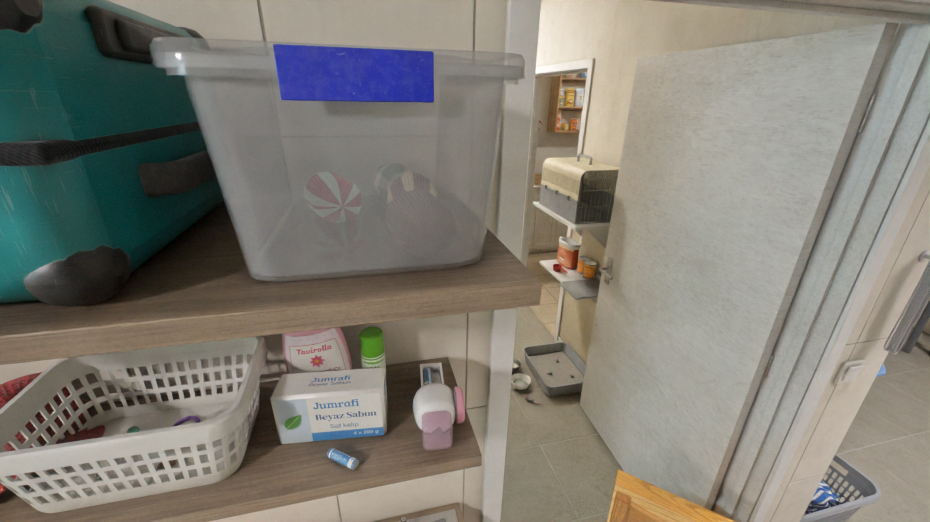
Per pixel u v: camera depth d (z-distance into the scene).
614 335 2.140
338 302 0.301
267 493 0.540
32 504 0.498
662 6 1.884
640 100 1.804
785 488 1.428
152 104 0.360
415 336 0.798
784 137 1.179
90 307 0.287
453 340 0.824
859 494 1.850
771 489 1.375
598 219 2.289
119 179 0.303
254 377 0.588
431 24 0.593
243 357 0.681
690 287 1.582
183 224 0.407
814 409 1.244
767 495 1.385
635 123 1.850
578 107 4.839
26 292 0.267
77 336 0.263
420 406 0.615
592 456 2.234
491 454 0.964
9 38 0.222
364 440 0.626
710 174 1.451
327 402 0.592
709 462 1.546
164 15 0.515
